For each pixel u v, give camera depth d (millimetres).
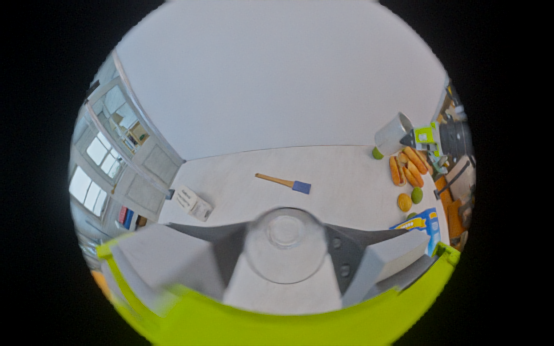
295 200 355
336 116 347
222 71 239
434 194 189
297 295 198
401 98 195
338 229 61
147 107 271
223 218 359
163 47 102
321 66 217
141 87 183
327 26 107
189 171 536
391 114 268
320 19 93
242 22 115
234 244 58
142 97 222
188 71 213
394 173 295
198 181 479
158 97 255
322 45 162
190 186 471
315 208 329
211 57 194
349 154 419
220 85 277
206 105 332
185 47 139
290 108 348
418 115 199
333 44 150
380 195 296
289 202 355
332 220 297
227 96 312
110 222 626
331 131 405
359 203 304
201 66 211
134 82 144
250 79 269
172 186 501
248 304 195
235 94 309
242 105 343
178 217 385
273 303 193
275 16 103
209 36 134
